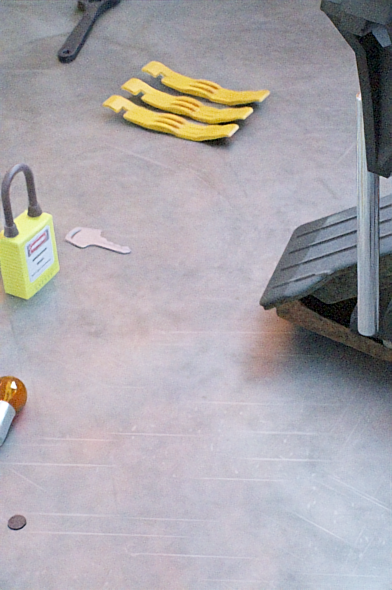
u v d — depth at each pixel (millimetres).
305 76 1000
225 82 997
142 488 624
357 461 633
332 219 729
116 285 771
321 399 674
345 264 662
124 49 1057
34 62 1044
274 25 1085
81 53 1054
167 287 767
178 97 966
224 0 1136
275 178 870
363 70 460
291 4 1122
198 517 606
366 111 476
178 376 695
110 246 804
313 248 707
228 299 754
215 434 655
